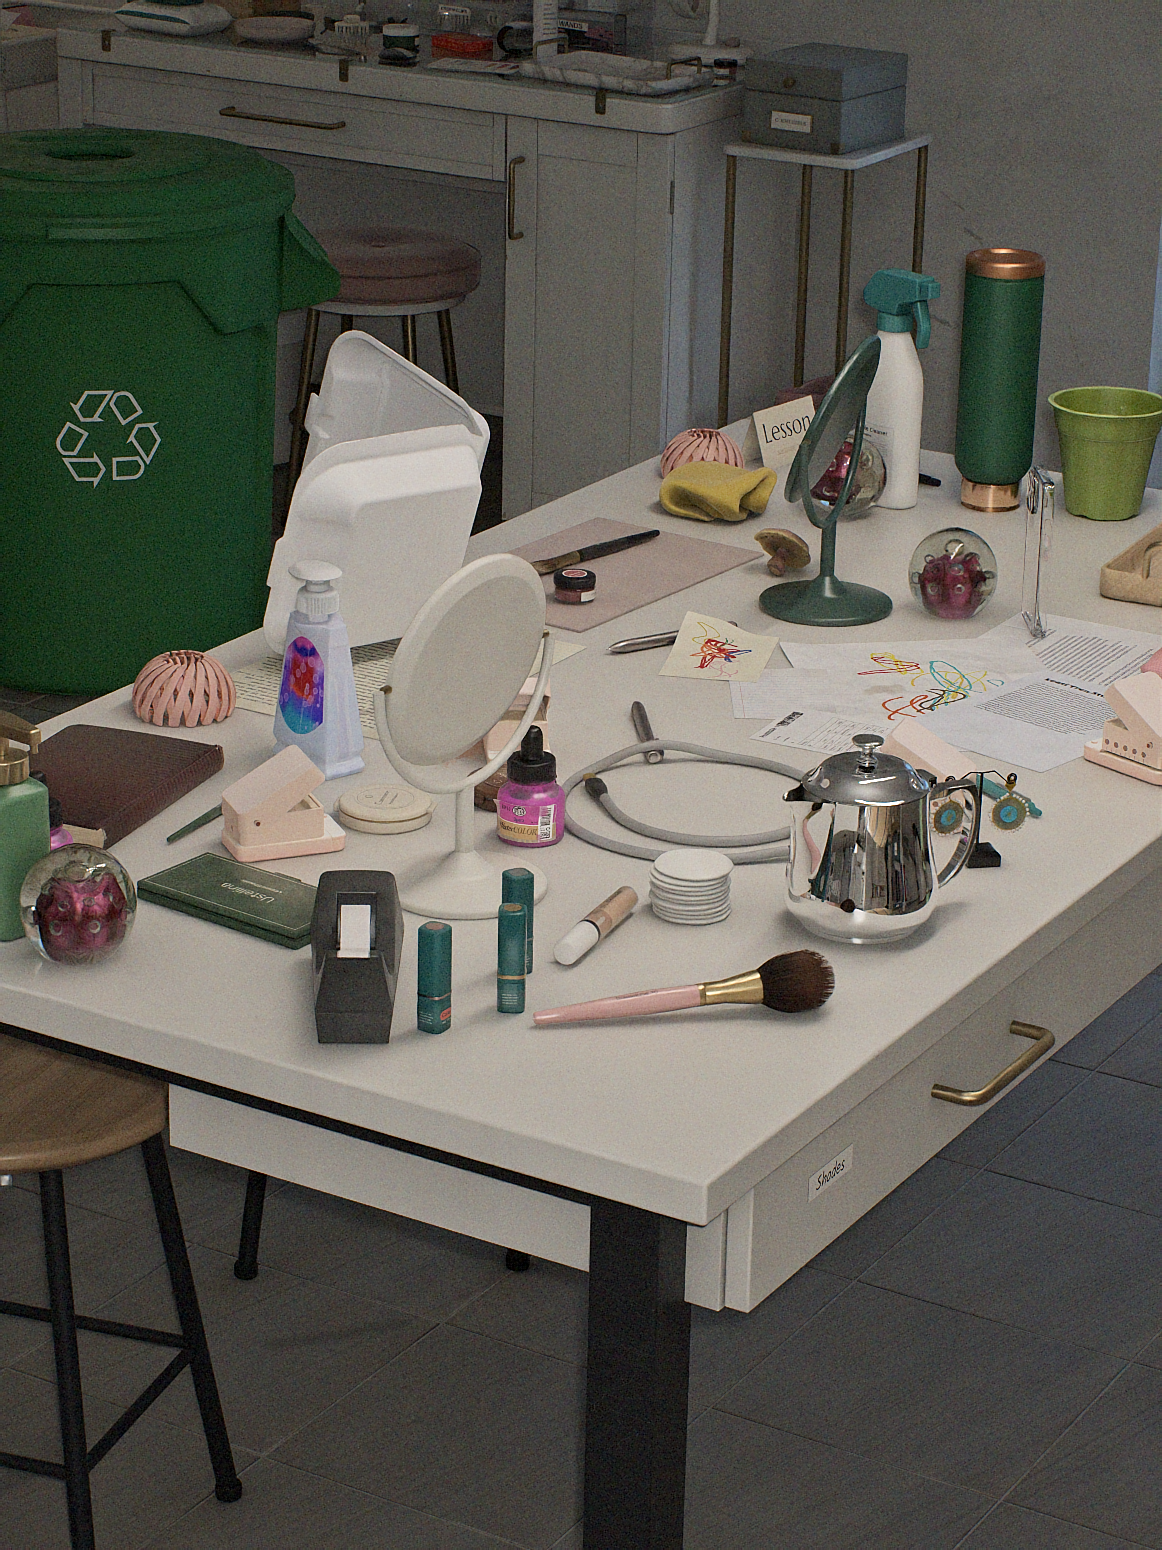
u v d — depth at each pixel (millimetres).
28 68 6229
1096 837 2755
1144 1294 3677
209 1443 3253
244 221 5137
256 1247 3663
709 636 3176
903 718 2996
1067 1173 3929
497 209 6481
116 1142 2932
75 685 5300
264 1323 3583
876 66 5673
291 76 5945
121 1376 3481
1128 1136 4018
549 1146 2253
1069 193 5908
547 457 5922
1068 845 2738
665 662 3121
